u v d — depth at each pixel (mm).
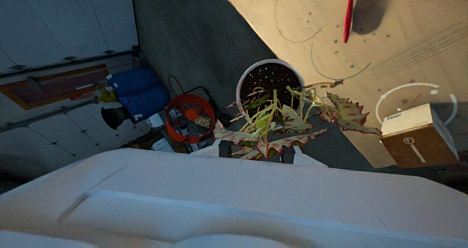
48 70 2667
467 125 322
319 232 53
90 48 2773
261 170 81
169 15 2110
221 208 59
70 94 3231
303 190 68
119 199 64
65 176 69
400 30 327
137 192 65
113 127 3167
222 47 1695
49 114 3212
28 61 2356
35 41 2235
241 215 58
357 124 137
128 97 3046
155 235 50
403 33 326
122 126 5254
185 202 61
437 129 288
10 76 2311
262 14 512
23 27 2055
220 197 63
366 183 73
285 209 58
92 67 3099
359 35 374
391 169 1095
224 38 1618
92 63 3059
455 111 325
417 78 341
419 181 75
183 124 2019
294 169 83
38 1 1968
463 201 64
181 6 1859
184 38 2108
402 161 338
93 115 4034
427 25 301
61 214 55
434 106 342
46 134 3552
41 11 2050
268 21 509
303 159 112
